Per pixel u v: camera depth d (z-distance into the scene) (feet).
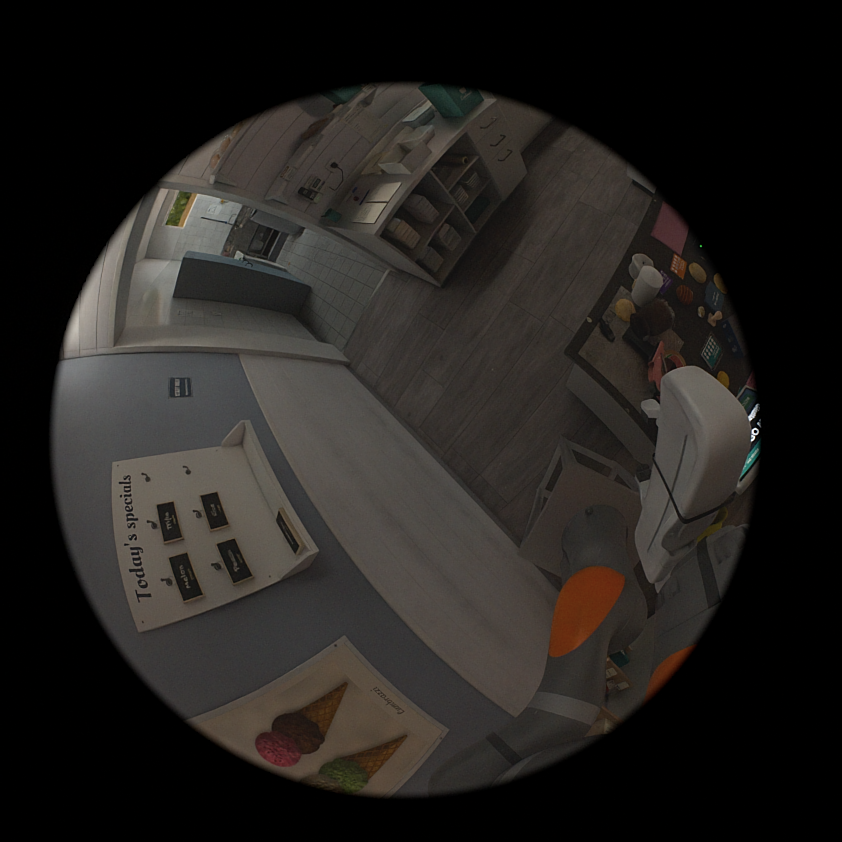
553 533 2.175
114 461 1.430
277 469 3.186
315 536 2.757
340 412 5.262
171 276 5.855
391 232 3.546
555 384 4.350
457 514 4.702
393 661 1.916
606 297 1.483
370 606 2.386
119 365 2.100
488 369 5.186
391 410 6.800
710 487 0.179
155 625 0.824
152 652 0.623
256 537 2.228
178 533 1.600
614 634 0.693
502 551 4.486
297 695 1.164
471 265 4.952
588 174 2.212
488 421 5.343
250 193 2.142
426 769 0.770
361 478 4.038
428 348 6.008
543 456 4.675
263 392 4.235
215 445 2.762
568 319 3.927
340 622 2.051
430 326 5.887
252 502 2.515
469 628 2.670
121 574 0.851
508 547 4.705
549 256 3.799
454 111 1.386
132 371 2.299
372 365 7.162
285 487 3.046
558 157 2.430
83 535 0.668
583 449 3.789
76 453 0.934
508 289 4.570
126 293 1.924
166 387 2.723
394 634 2.213
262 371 4.737
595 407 3.117
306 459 3.648
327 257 8.070
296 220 3.565
